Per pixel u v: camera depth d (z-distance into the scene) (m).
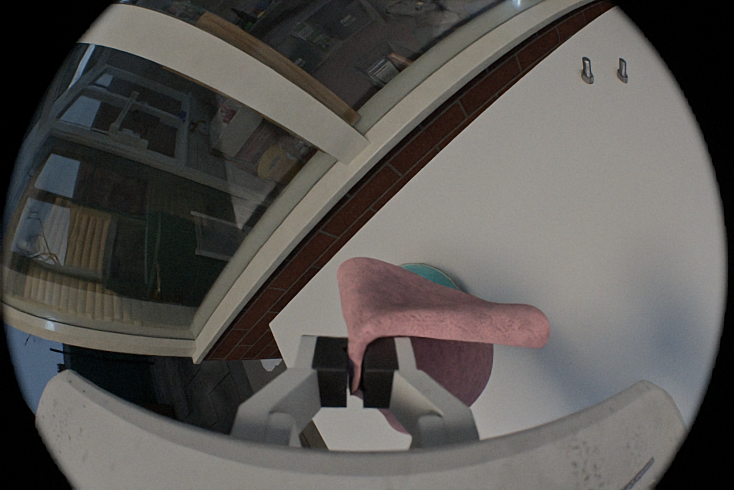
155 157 1.223
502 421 0.376
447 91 0.498
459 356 0.134
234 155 1.892
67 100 0.606
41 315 0.356
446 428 0.057
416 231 0.521
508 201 0.432
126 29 0.137
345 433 0.532
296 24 1.892
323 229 0.709
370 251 0.569
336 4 1.901
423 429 0.057
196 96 2.139
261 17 1.476
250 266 0.738
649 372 0.233
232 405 2.184
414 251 0.517
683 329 0.194
